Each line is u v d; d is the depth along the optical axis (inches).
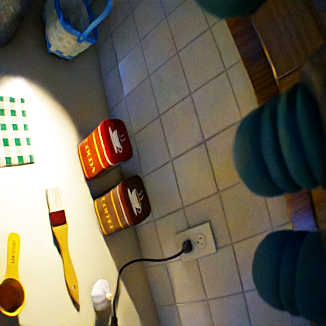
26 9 14.66
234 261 19.75
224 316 20.27
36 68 19.27
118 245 23.04
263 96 7.73
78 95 23.95
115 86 27.51
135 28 25.61
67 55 22.47
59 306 15.01
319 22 5.84
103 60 28.79
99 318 17.88
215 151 20.64
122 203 19.33
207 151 21.07
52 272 15.52
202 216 21.49
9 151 14.86
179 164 22.75
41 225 15.94
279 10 6.49
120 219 19.81
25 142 16.38
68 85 22.88
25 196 15.34
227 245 20.13
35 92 18.60
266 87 7.65
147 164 24.95
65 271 16.30
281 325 17.13
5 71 15.90
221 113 20.20
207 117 20.97
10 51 16.70
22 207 14.85
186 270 22.56
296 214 7.16
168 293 23.87
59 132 20.23
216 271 20.75
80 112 23.58
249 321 18.85
